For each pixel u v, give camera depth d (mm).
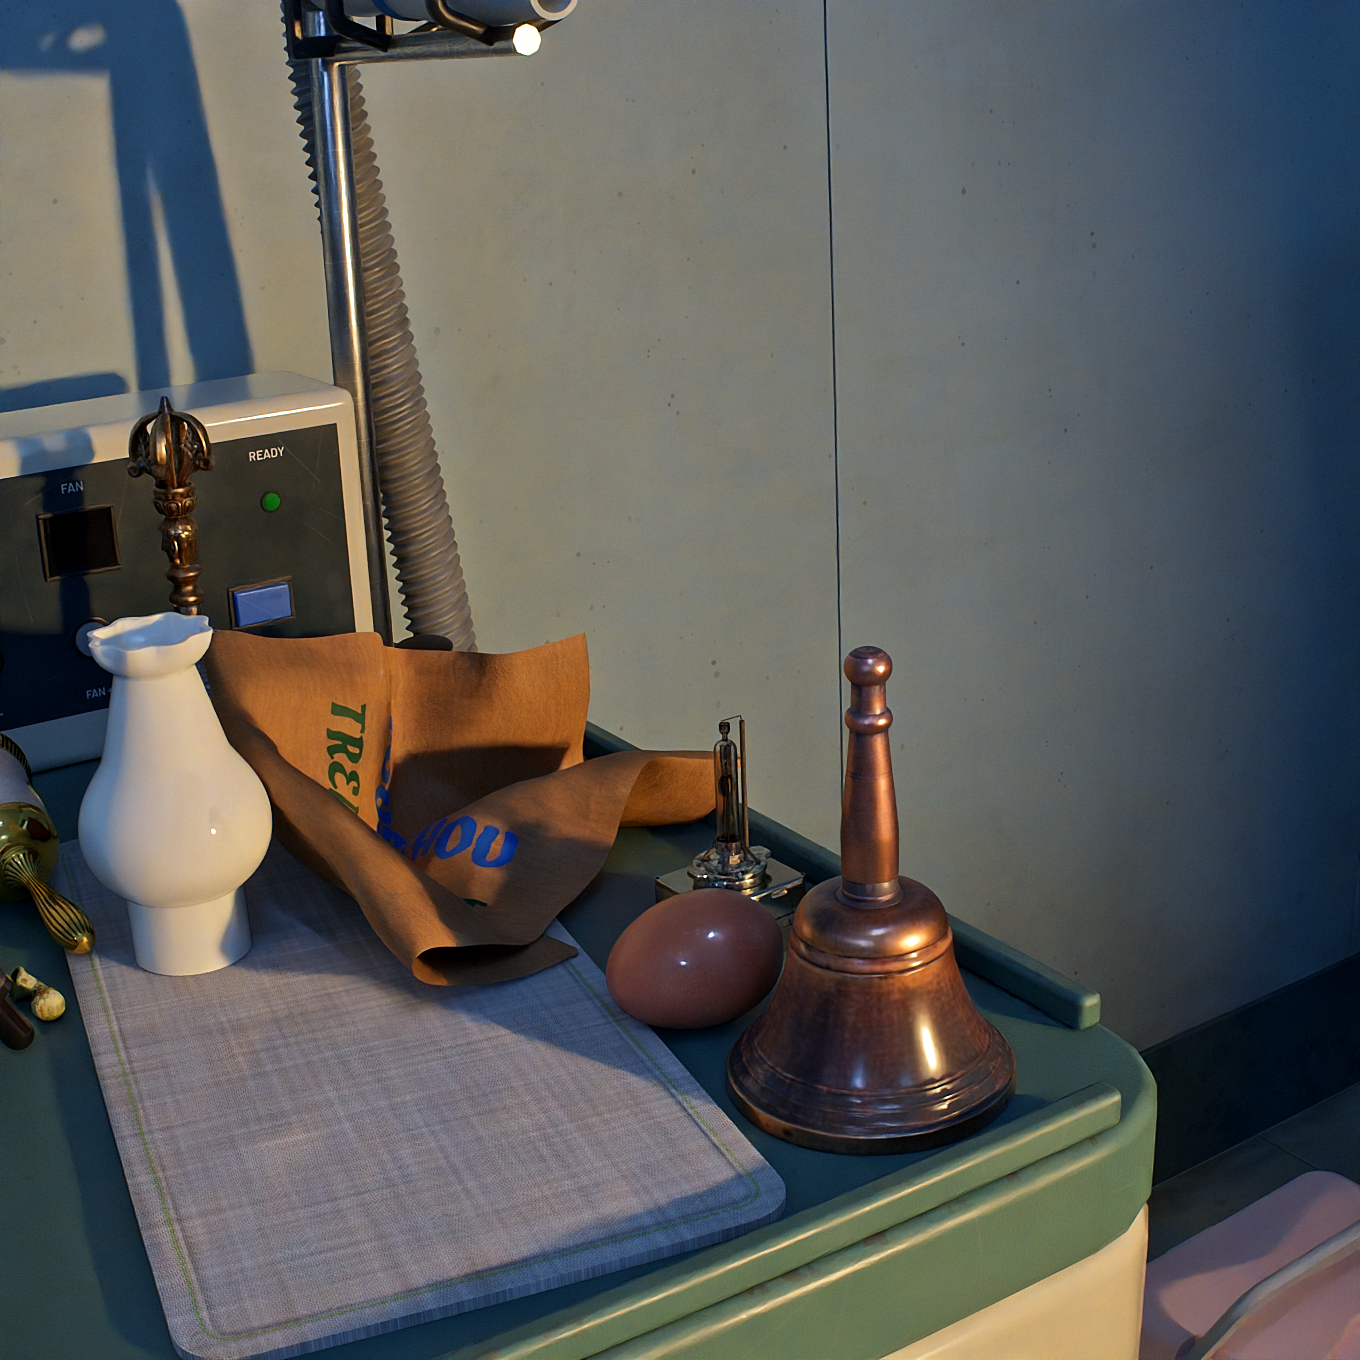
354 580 893
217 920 637
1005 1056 559
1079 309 1394
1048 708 1476
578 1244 487
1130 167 1388
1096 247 1388
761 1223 496
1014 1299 529
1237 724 1609
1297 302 1524
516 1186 514
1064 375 1401
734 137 1198
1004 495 1397
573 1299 471
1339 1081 1822
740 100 1193
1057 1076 564
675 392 1221
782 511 1290
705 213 1200
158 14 983
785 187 1228
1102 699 1508
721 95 1185
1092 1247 536
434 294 1113
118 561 824
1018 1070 568
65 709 829
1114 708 1518
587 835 700
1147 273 1423
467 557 1169
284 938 663
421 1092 562
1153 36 1370
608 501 1214
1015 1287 522
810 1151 532
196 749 619
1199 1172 1713
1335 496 1609
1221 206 1450
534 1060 579
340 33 796
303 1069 577
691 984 579
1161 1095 1666
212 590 854
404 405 955
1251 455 1536
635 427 1211
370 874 616
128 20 975
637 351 1198
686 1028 593
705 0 1161
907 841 1429
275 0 1016
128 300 1015
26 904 704
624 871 717
